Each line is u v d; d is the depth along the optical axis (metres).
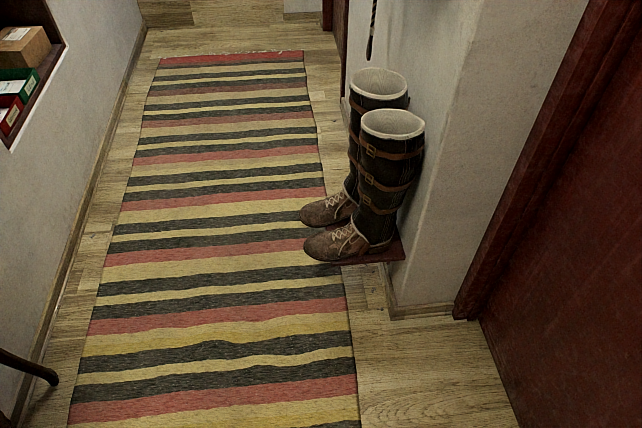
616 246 0.879
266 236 1.834
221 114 2.402
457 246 1.323
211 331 1.551
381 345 1.524
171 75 2.660
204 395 1.405
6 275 1.371
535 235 1.166
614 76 0.848
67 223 1.770
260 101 2.480
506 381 1.399
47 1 1.766
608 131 0.875
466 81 0.886
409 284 1.458
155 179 2.061
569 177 1.007
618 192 0.862
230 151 2.195
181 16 3.044
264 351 1.504
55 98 1.757
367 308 1.620
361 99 1.093
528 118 0.977
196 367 1.467
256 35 3.011
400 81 1.142
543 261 1.138
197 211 1.927
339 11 2.650
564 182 1.026
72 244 1.770
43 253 1.583
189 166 2.121
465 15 0.825
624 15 0.763
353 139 1.217
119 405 1.387
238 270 1.724
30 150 1.553
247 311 1.603
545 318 1.151
